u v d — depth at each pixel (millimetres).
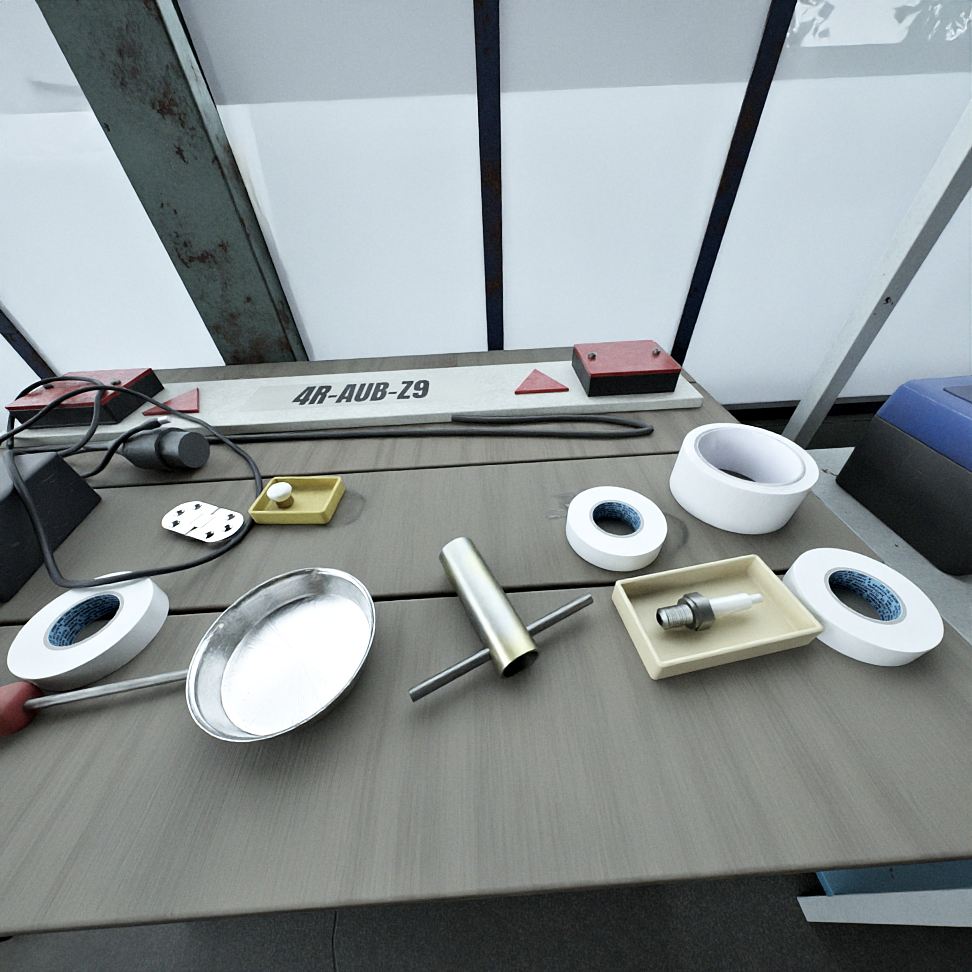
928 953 637
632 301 651
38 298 600
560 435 423
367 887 167
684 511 332
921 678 223
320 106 476
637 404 456
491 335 668
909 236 449
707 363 734
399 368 584
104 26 398
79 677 232
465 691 227
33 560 305
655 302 654
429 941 666
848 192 565
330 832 181
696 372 745
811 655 235
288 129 488
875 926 661
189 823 185
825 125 513
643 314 666
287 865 173
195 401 483
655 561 293
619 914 682
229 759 205
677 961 640
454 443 425
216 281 559
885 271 477
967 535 451
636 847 173
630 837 176
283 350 631
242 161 506
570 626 255
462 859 172
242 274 555
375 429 453
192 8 421
